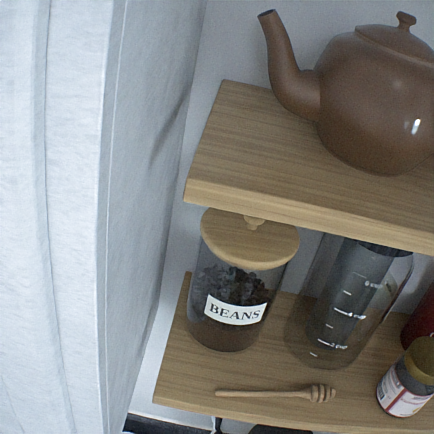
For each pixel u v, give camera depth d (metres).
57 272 0.244
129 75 0.212
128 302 0.375
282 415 0.473
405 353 0.466
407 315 0.631
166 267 0.641
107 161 0.213
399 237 0.307
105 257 0.254
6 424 0.367
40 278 0.228
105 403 0.348
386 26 0.316
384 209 0.316
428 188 0.358
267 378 0.513
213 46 0.453
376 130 0.310
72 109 0.184
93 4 0.156
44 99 0.180
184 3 0.302
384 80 0.294
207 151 0.336
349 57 0.308
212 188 0.306
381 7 0.398
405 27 0.310
